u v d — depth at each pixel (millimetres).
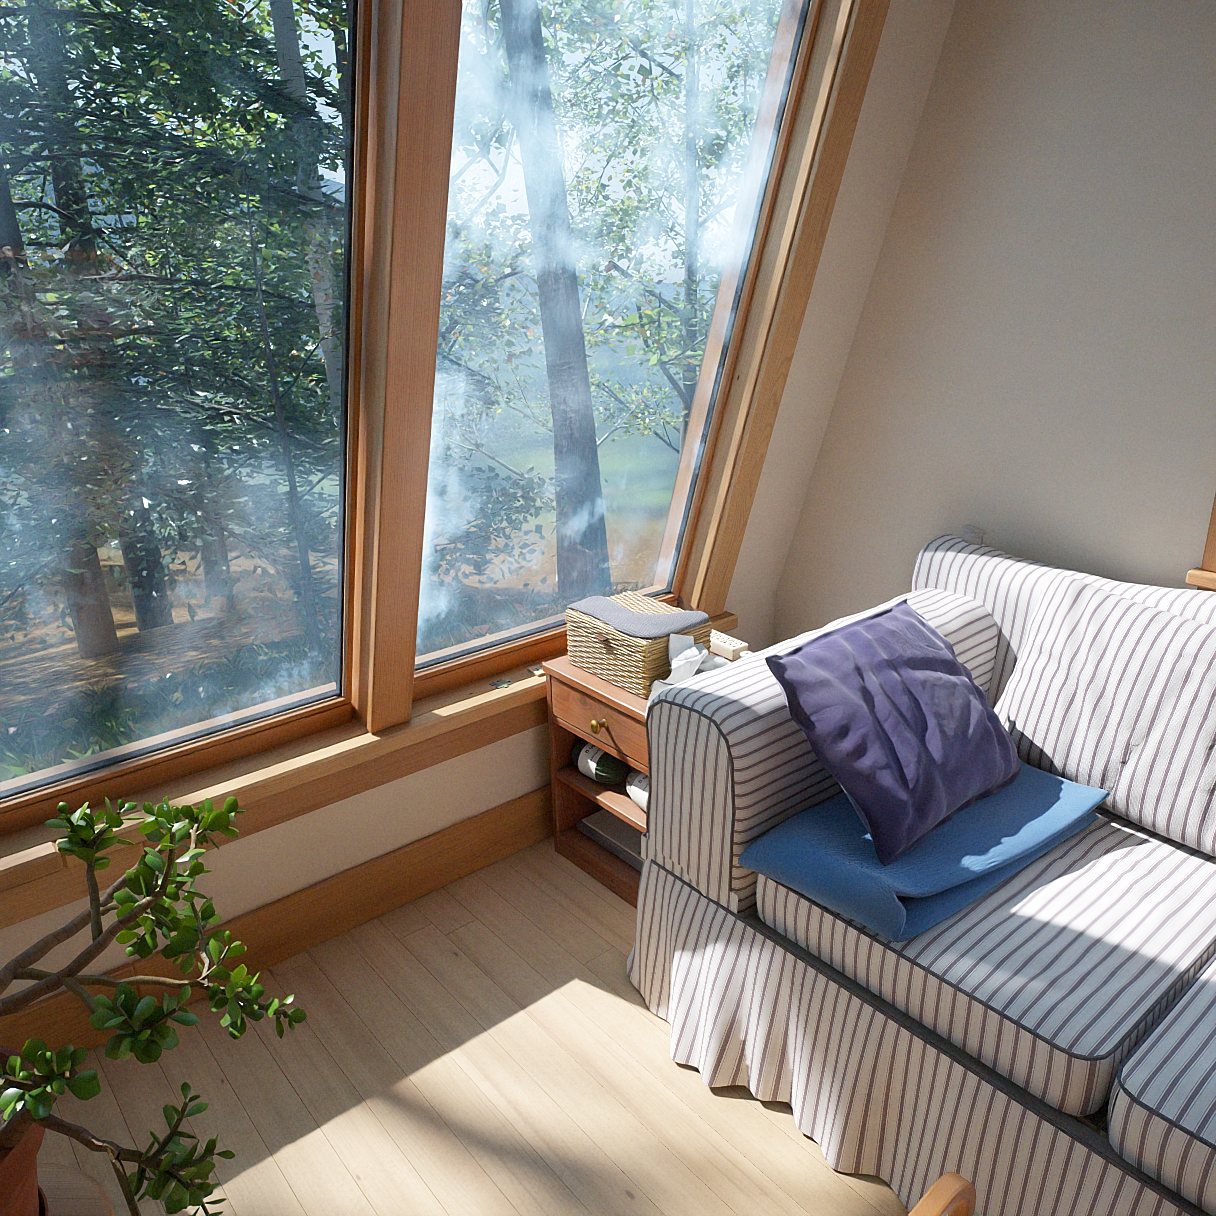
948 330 2190
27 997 1072
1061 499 2081
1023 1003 1325
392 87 1397
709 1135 1605
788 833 1598
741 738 1593
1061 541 2103
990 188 2039
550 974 1974
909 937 1429
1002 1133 1320
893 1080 1458
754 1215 1469
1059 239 1956
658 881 1822
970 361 2167
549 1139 1605
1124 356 1914
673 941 1774
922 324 2236
